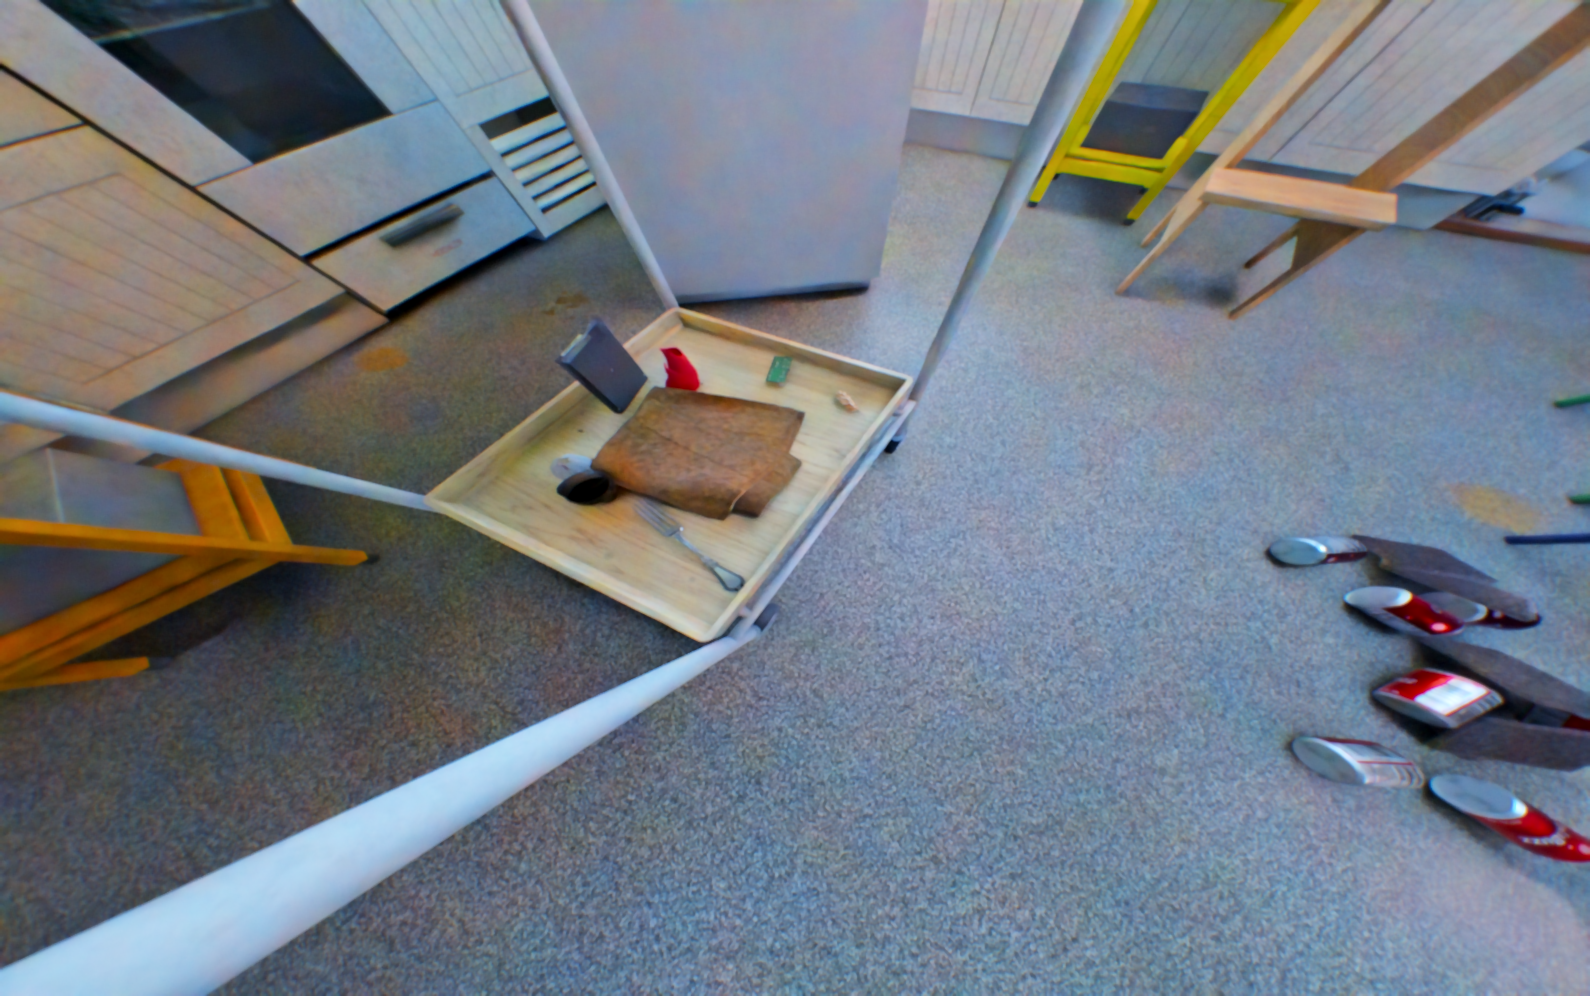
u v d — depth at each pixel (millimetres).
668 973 416
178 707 545
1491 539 630
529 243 1080
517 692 547
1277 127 955
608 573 391
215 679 561
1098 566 620
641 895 446
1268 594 595
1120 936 424
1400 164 682
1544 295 909
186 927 52
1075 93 197
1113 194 1153
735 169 622
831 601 600
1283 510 660
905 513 669
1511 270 955
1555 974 406
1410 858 450
